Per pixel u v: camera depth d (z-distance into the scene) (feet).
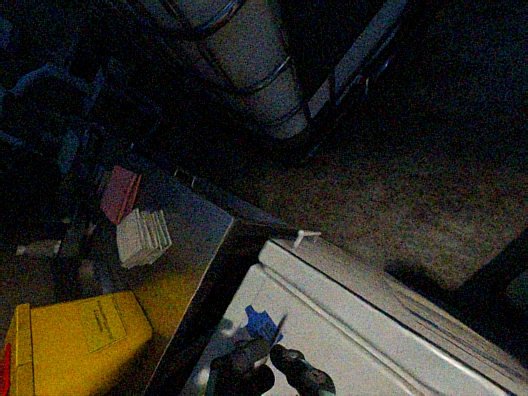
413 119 2.789
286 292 0.985
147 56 3.385
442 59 2.708
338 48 1.851
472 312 2.180
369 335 0.766
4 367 0.887
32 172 4.736
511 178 2.174
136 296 1.523
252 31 1.376
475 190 2.320
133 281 1.588
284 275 1.011
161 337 1.264
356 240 2.956
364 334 0.777
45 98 7.801
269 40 1.476
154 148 7.307
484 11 2.535
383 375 0.714
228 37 1.402
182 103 6.649
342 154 3.284
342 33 1.747
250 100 2.147
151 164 1.754
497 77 2.367
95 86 5.380
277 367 0.654
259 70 1.684
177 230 1.353
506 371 0.746
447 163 2.502
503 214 2.165
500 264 2.120
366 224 2.914
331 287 0.872
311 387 0.479
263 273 1.085
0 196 3.256
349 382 0.769
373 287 1.142
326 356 0.830
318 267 0.979
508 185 2.179
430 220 2.508
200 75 2.293
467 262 2.263
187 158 5.934
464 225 2.325
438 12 2.824
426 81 2.773
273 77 1.652
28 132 7.887
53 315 1.090
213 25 1.213
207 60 1.652
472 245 2.262
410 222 2.621
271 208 3.918
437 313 1.287
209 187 4.258
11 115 7.349
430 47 2.811
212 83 2.125
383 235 2.770
